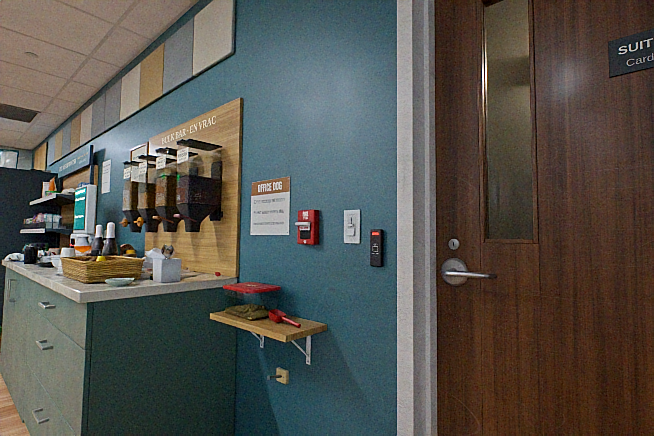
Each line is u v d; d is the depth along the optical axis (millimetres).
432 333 1063
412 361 1002
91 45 2514
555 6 918
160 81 2275
